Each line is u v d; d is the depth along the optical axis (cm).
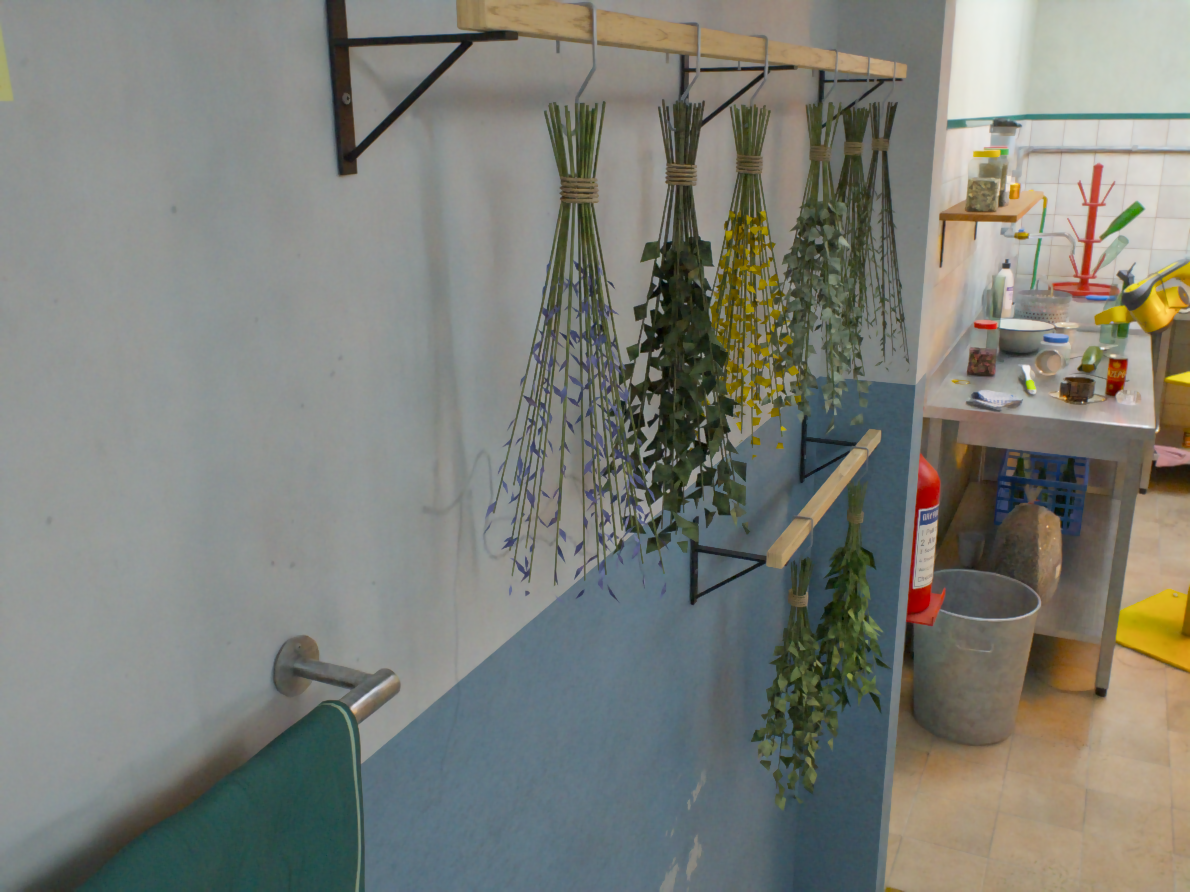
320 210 73.9
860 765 228.5
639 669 139.7
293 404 73.7
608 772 134.2
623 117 115.7
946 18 185.1
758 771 202.8
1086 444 328.1
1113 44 510.4
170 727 67.0
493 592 102.2
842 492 213.9
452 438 92.5
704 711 167.4
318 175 73.3
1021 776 291.6
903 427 205.2
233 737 72.3
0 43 51.7
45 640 58.1
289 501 74.5
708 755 172.2
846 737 228.1
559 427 110.6
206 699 69.5
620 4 111.8
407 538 88.1
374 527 83.8
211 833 58.3
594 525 121.5
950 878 253.2
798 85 173.3
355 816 69.6
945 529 426.1
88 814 62.1
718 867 185.4
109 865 54.1
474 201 91.2
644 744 144.7
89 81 56.5
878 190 195.5
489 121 91.8
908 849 263.3
